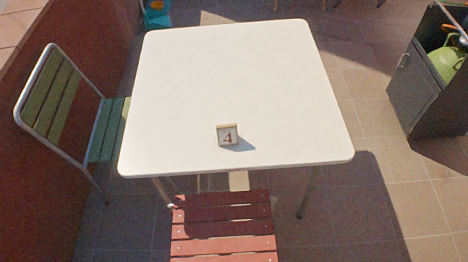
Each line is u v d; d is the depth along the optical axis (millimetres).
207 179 1696
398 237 1418
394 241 1408
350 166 1686
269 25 1340
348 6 2698
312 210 1544
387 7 2667
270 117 1012
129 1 2495
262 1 2825
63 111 1229
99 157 1316
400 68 1697
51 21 1375
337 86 2076
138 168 922
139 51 2469
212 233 1070
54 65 1219
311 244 1438
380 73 2131
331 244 1430
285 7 2736
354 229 1465
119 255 1461
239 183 1668
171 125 1019
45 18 1325
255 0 2844
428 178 1598
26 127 1011
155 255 1454
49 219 1300
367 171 1658
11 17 1259
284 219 1526
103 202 1647
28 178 1179
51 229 1308
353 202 1553
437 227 1425
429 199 1522
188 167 913
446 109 1440
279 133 969
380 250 1389
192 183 1687
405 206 1513
